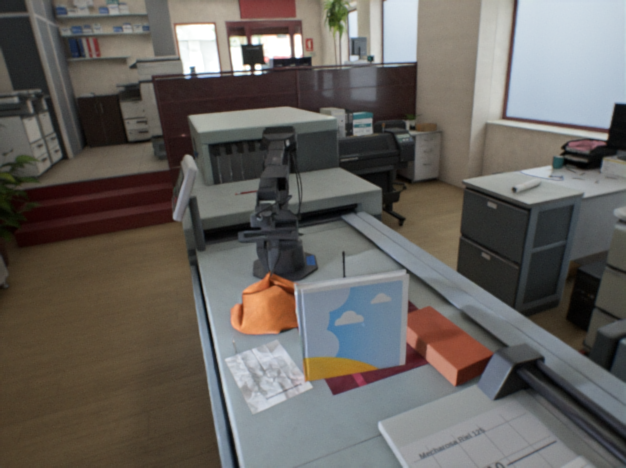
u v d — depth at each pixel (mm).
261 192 1000
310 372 779
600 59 3867
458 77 5118
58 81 6197
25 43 5488
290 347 891
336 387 770
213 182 1869
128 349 2561
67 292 3304
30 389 2250
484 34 4667
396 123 4913
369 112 5888
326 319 738
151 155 6088
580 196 2420
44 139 5399
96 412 2074
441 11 5173
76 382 2292
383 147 3948
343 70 5525
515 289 2519
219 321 999
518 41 4736
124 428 1971
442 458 593
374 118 5951
